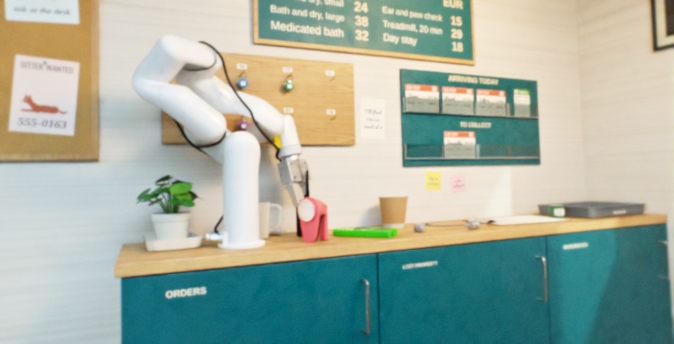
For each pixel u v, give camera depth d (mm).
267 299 1104
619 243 1630
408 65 1725
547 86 2017
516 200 1911
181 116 1125
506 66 1925
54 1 1243
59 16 1246
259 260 1099
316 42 1559
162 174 1355
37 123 1213
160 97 1102
